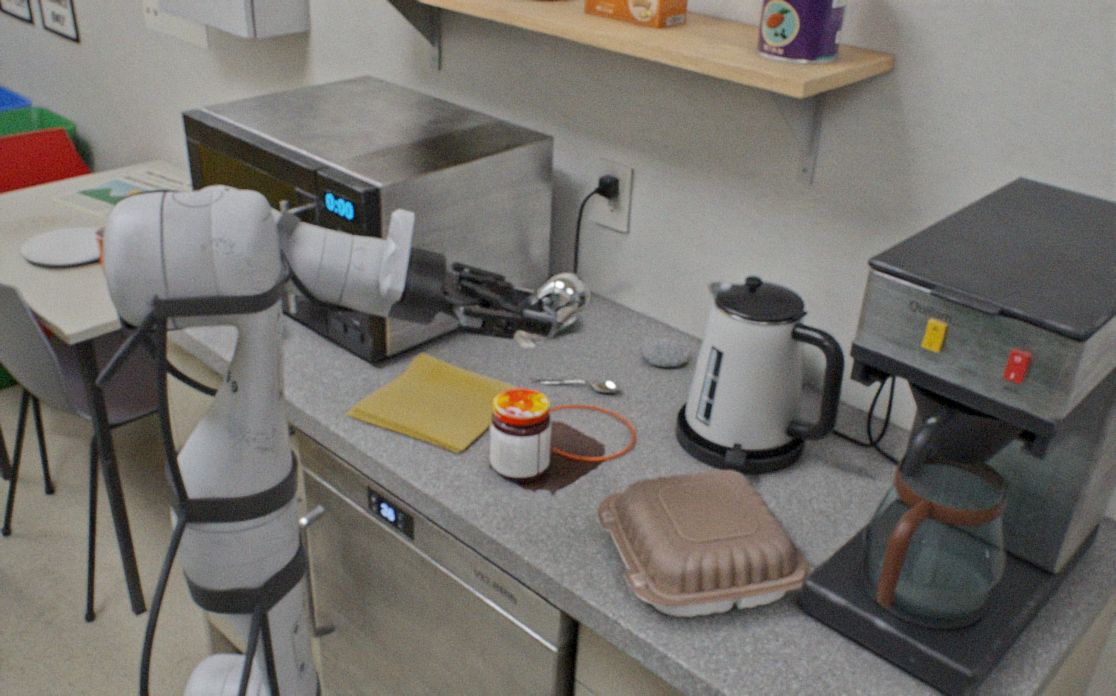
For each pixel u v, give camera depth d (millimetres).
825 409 1342
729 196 1598
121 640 2311
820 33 1256
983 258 973
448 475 1365
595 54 1686
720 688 1067
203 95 2593
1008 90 1262
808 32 1253
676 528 1166
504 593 1314
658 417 1511
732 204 1599
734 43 1355
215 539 765
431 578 1429
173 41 2606
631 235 1764
